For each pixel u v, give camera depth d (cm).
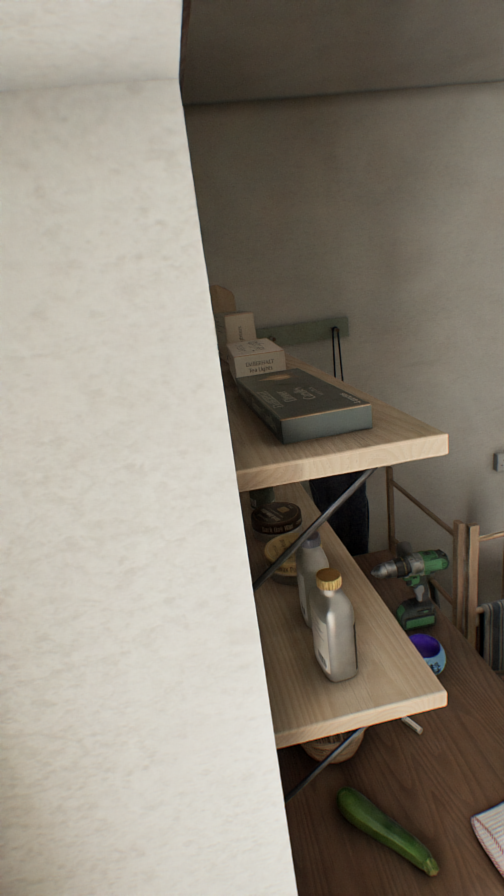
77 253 26.1
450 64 163.0
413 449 47.2
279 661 65.5
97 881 40.2
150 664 34.8
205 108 171.6
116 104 24.5
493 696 116.2
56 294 26.6
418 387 218.2
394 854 87.6
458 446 231.0
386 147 186.0
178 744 37.4
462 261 204.5
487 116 189.1
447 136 188.7
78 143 24.7
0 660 32.6
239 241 186.7
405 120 184.3
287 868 43.9
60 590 31.8
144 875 40.9
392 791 98.1
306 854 89.3
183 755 37.8
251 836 41.8
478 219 200.5
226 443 30.8
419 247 199.6
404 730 110.6
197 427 30.2
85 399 28.5
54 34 19.2
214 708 37.0
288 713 57.5
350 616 58.4
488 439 232.8
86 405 28.6
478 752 103.7
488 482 240.2
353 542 223.4
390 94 180.8
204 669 35.7
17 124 24.0
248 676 36.6
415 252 199.9
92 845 38.9
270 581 83.2
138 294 27.3
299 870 87.1
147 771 37.6
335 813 95.5
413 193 192.8
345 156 184.4
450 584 255.1
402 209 193.9
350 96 178.6
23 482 29.3
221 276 189.3
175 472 30.8
